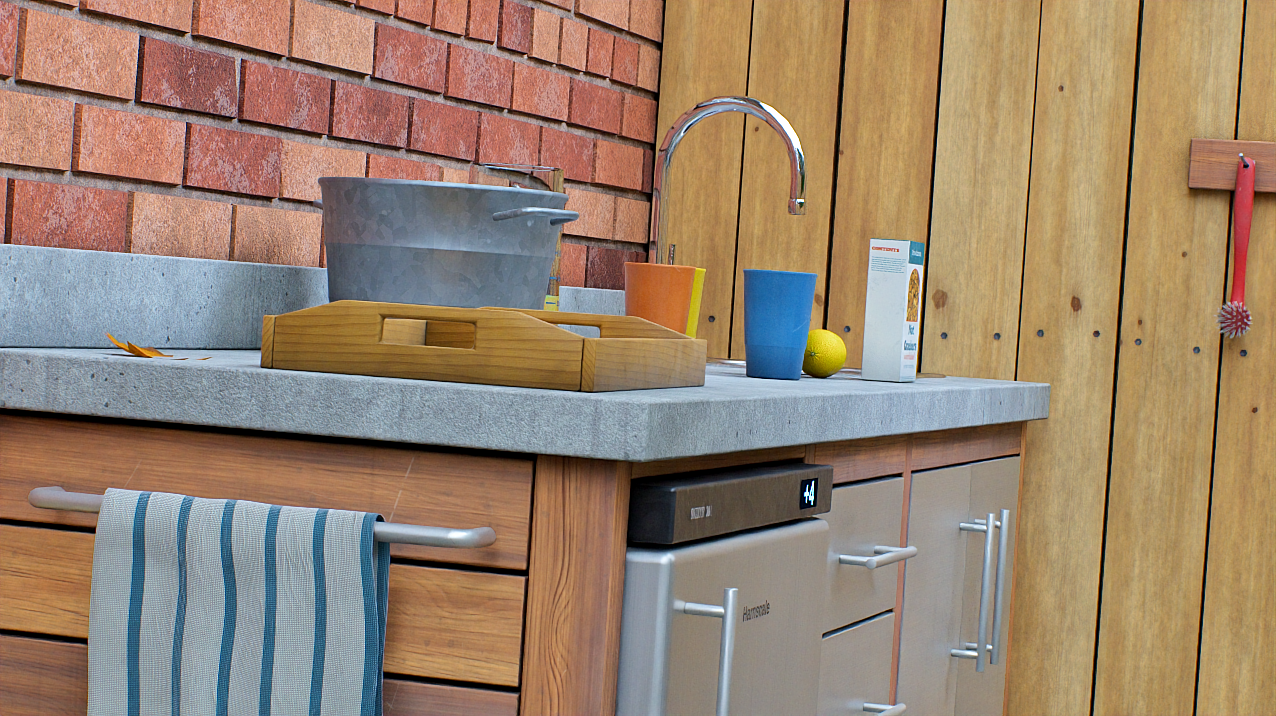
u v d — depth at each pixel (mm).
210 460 2432
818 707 3012
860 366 4199
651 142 4290
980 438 3754
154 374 2421
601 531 2326
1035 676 4120
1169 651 4061
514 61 3739
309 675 2318
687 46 4281
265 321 2430
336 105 3202
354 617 2306
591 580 2329
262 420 2390
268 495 2416
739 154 4256
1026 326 4124
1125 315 4081
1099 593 4100
